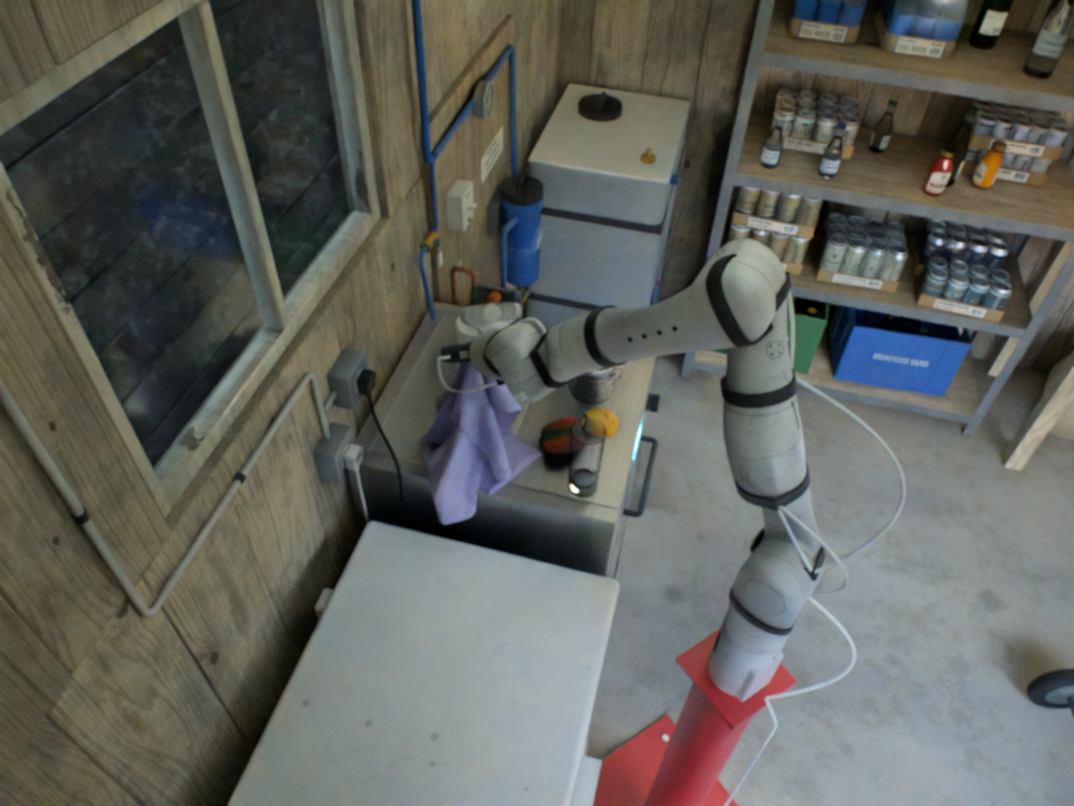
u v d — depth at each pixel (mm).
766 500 969
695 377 3151
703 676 1275
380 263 1645
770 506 972
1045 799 2083
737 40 2647
